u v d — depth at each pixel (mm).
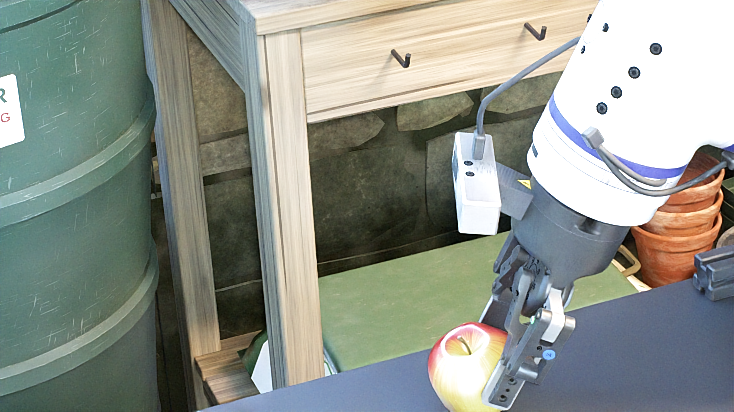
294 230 1749
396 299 2146
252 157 1758
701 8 1002
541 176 1097
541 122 1102
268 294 1823
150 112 1792
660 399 1228
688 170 2400
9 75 1572
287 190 1725
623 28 1030
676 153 1064
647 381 1250
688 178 2403
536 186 1117
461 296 2134
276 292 1787
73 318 1748
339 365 2026
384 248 2484
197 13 1902
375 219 2443
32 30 1572
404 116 2388
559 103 1081
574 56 1077
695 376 1252
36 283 1690
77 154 1665
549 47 1769
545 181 1094
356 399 1248
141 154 1784
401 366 1284
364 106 1718
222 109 2275
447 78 1740
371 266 2221
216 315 2324
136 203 1795
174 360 2414
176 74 2144
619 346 1293
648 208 1088
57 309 1725
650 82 1030
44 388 1757
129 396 1877
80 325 1760
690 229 2332
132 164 1759
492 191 1095
